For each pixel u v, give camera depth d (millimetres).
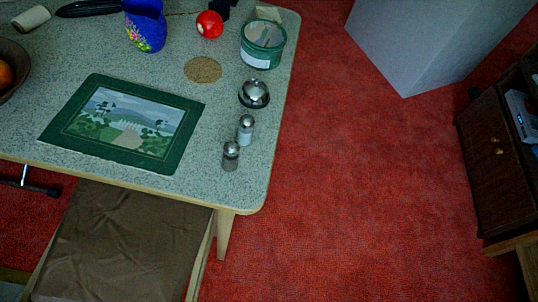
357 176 1617
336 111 1845
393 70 2026
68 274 724
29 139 610
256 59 816
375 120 1869
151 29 725
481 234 1531
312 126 1744
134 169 619
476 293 1394
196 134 693
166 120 693
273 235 1356
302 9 2369
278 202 1447
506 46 2677
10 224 1177
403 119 1922
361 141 1755
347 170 1625
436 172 1739
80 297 704
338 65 2085
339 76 2025
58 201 1257
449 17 1596
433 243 1490
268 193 1462
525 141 1432
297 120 1746
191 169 644
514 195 1377
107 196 841
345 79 2021
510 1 1585
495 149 1515
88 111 666
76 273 728
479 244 1537
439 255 1461
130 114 683
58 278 716
